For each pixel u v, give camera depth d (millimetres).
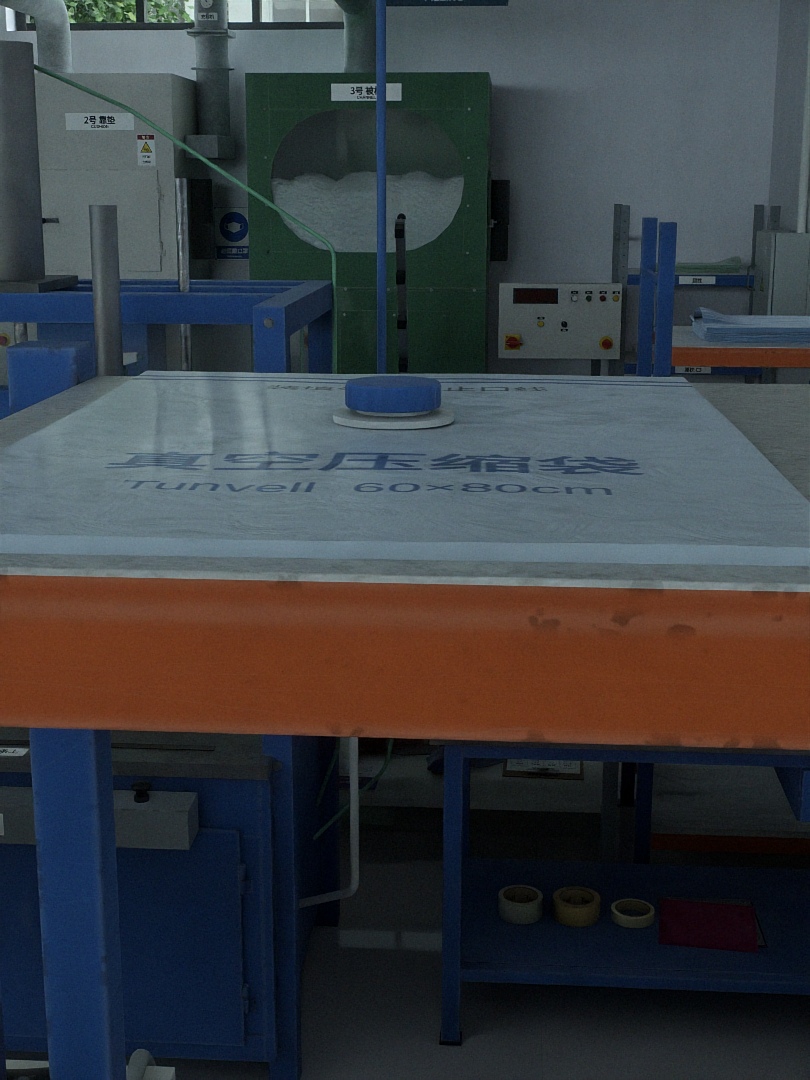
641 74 6962
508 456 578
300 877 3371
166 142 6428
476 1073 3157
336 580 425
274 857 2982
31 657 437
